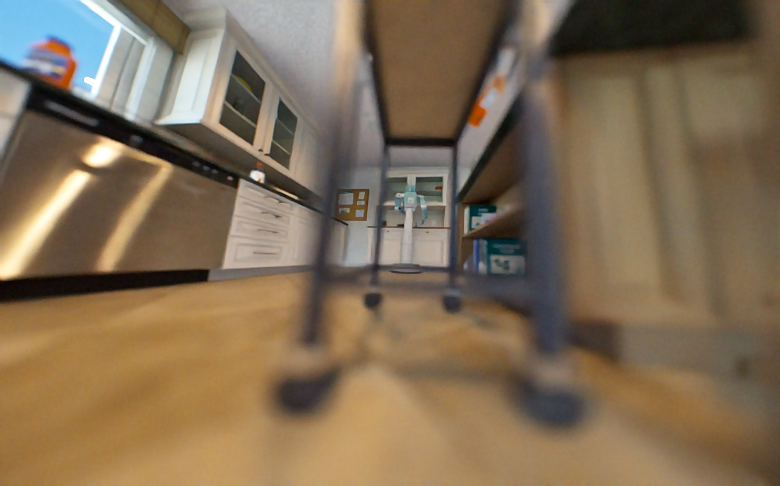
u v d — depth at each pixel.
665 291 0.325
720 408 0.221
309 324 0.198
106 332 0.366
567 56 0.404
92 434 0.165
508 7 0.312
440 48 0.390
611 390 0.247
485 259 0.873
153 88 1.134
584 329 0.377
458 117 0.577
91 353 0.291
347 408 0.203
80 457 0.147
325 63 1.505
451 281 0.204
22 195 0.512
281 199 1.443
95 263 0.632
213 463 0.146
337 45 0.253
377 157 2.889
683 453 0.166
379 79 0.451
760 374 0.298
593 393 0.240
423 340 0.379
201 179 0.878
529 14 0.256
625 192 0.348
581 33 0.363
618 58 0.394
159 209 0.779
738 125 0.351
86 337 0.343
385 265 0.622
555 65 0.402
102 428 0.171
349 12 0.262
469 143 2.466
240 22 1.256
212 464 0.145
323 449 0.159
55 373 0.243
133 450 0.153
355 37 0.260
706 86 0.363
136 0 1.019
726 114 0.359
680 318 0.310
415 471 0.145
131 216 0.705
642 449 0.169
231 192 1.066
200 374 0.251
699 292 0.314
